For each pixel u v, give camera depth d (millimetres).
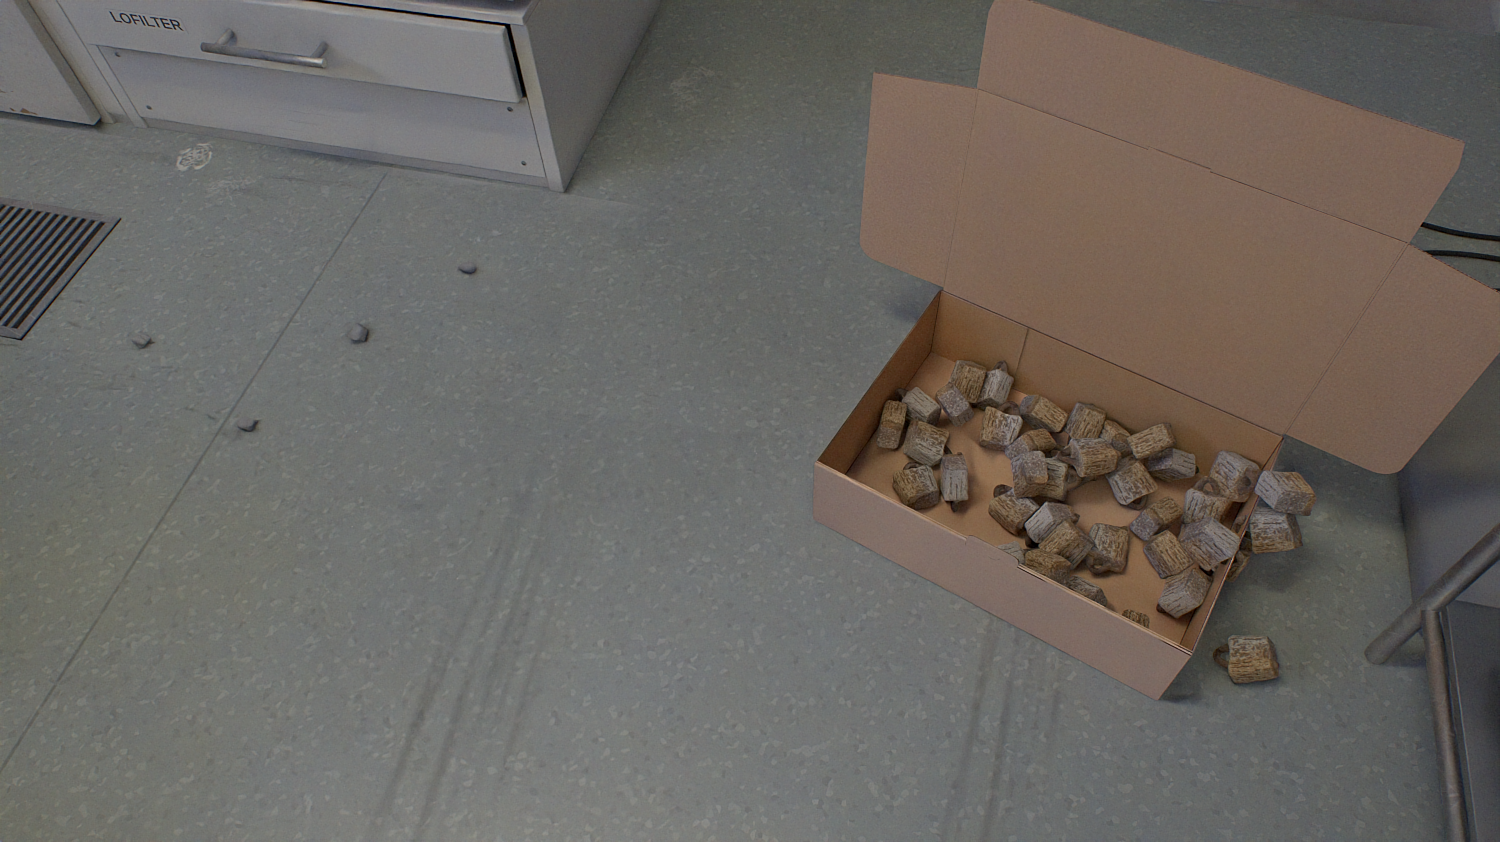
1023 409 1077
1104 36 789
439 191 1331
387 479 1084
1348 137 742
